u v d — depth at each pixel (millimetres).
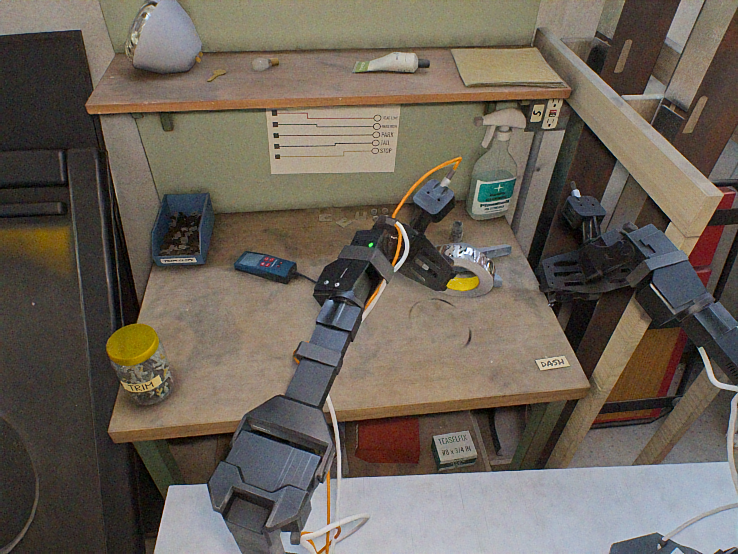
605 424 1917
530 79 978
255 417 553
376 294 677
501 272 1196
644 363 1780
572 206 759
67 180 1092
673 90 831
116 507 1152
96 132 1118
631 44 1090
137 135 1221
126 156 1253
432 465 1534
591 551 889
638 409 1884
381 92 943
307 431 541
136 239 1419
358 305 633
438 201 738
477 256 845
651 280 619
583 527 918
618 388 1825
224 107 917
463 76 991
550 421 1103
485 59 1052
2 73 1066
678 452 1865
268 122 1180
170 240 1217
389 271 675
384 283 677
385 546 888
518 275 1190
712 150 929
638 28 1067
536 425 1120
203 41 1048
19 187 1091
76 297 1126
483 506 941
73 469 1158
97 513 1171
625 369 1783
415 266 783
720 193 677
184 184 1263
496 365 1005
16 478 1168
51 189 1123
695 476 991
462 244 1218
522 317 1097
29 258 1110
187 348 1018
